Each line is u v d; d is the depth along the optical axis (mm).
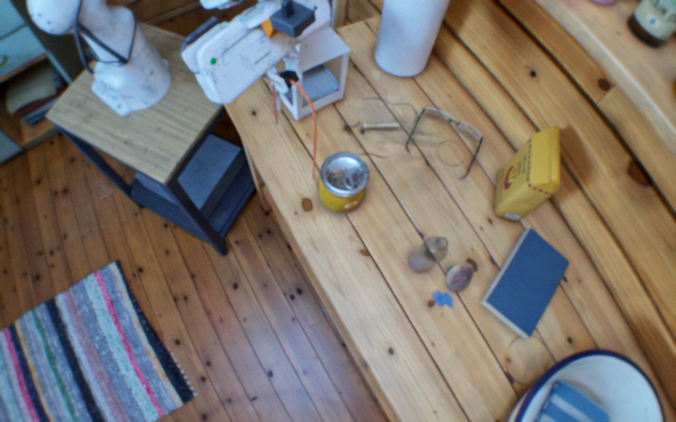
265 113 747
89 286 1283
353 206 654
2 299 1235
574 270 657
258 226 1414
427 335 604
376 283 633
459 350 596
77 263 1317
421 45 712
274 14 360
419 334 605
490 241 671
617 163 524
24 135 1407
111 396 1145
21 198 1400
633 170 499
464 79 791
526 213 645
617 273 609
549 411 536
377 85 788
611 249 605
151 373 1188
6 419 1064
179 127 810
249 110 748
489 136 757
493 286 622
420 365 586
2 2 869
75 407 1115
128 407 1137
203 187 1190
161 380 1183
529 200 600
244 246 1383
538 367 588
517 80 651
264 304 1310
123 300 1275
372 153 725
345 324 607
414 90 789
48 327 1211
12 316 1215
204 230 1079
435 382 576
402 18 656
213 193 1206
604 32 329
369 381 1012
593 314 625
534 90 624
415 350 594
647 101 301
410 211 684
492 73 713
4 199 1393
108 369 1179
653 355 578
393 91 784
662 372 565
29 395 1110
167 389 1173
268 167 703
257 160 707
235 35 387
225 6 373
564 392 541
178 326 1261
